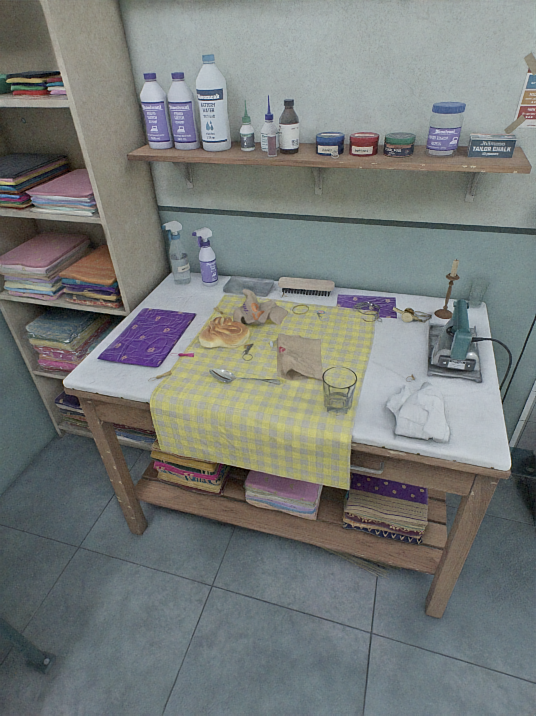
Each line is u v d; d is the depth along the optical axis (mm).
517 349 1607
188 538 1774
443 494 1668
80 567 1700
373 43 1211
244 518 1623
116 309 1630
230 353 1352
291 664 1419
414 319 1443
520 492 1878
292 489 1566
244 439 1174
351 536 1550
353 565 1660
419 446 1039
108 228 1425
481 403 1139
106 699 1369
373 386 1208
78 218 1434
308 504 1549
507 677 1371
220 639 1484
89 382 1273
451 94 1227
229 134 1362
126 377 1283
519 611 1515
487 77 1184
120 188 1455
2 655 1478
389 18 1171
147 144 1482
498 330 1585
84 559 1725
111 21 1310
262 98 1367
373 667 1404
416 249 1500
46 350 1887
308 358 1303
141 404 1245
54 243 1773
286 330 1438
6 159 1615
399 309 1453
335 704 1334
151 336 1432
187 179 1572
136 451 2144
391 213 1455
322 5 1196
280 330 1439
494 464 1000
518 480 1925
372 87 1269
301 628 1499
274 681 1385
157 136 1395
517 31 1117
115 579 1658
